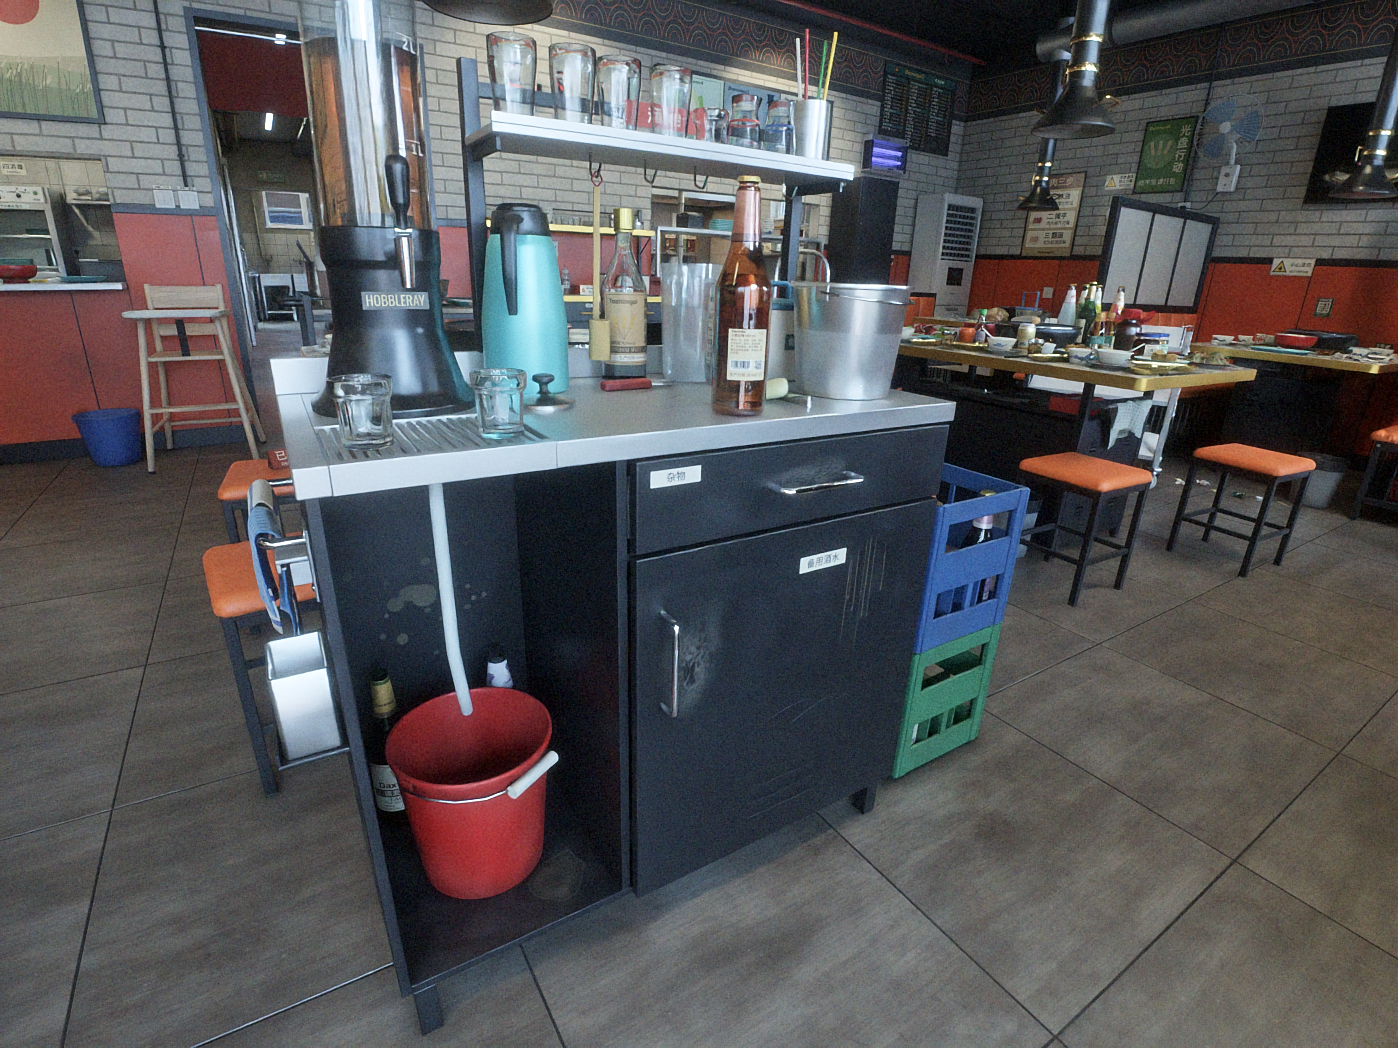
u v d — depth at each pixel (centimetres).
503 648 125.4
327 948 103.0
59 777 134.0
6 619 192.7
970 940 108.2
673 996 98.4
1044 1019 96.1
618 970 101.9
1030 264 591.3
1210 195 468.8
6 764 136.5
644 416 86.9
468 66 91.4
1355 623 218.9
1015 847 127.0
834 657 109.9
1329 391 352.8
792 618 101.5
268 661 70.3
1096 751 154.3
